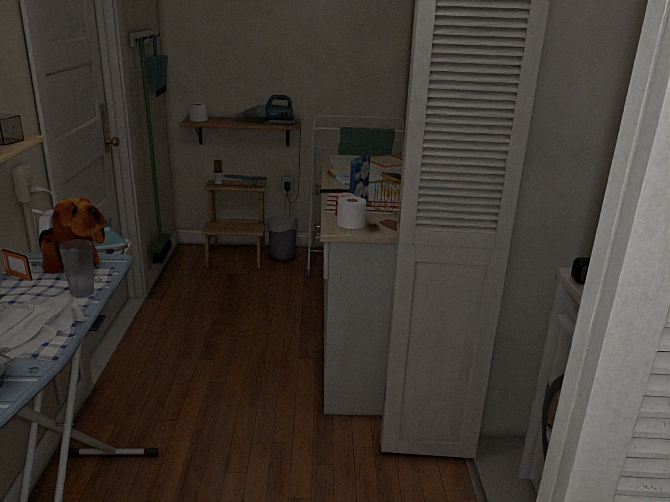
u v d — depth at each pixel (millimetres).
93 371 2837
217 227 3949
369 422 2571
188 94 3913
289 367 2930
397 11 3731
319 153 4084
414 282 2086
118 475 2244
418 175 1927
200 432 2477
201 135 4016
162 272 3866
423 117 1853
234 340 3140
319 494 2191
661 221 516
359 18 3744
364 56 3835
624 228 534
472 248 2015
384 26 3765
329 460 2353
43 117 2169
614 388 585
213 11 3715
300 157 4093
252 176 3974
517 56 1785
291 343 3132
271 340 3153
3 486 1990
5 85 1941
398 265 2057
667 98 475
